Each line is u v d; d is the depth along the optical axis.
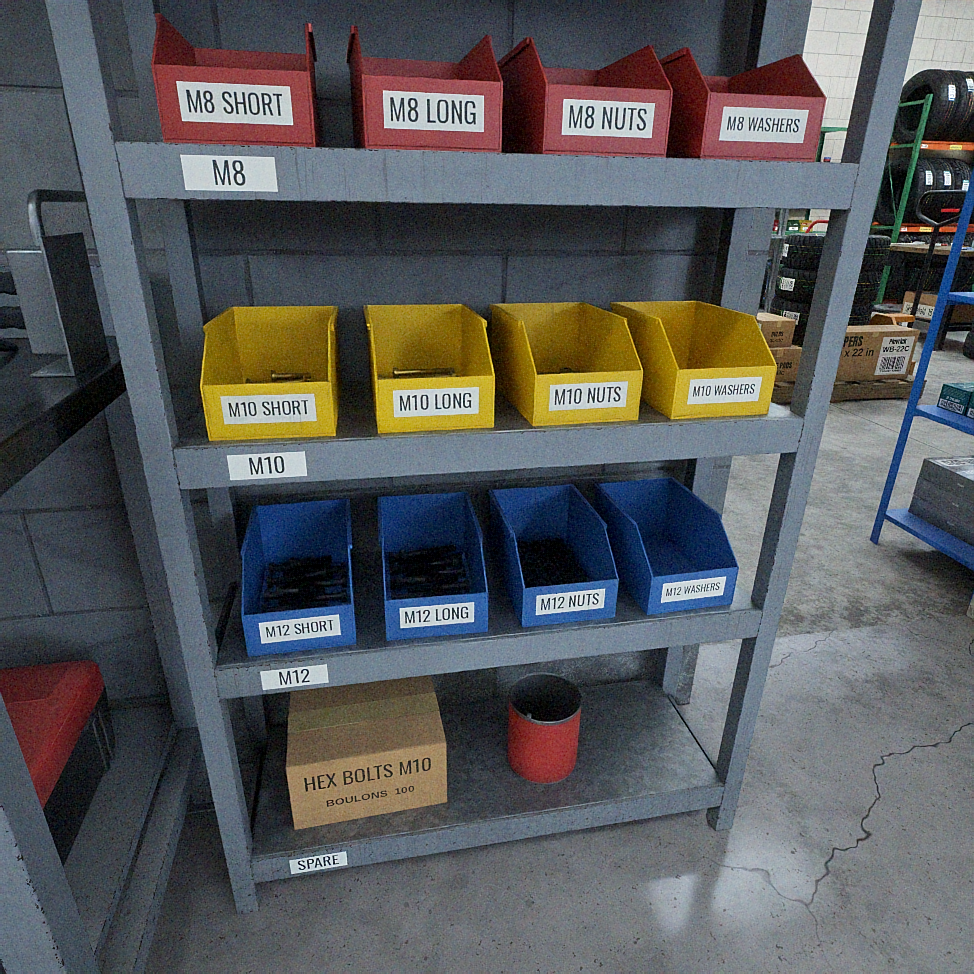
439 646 0.946
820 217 7.787
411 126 0.697
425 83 0.684
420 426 0.832
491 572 1.135
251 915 1.080
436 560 1.093
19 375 0.749
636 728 1.317
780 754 1.415
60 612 1.162
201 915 1.079
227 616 1.055
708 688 1.606
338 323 1.059
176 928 1.059
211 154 0.655
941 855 1.198
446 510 1.149
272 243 0.994
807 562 2.188
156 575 1.068
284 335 0.982
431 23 0.923
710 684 1.620
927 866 1.178
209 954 1.024
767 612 1.043
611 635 1.000
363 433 0.824
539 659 0.991
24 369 0.776
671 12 0.975
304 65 0.855
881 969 1.017
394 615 0.938
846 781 1.350
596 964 1.018
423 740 1.094
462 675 1.391
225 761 0.953
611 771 1.216
